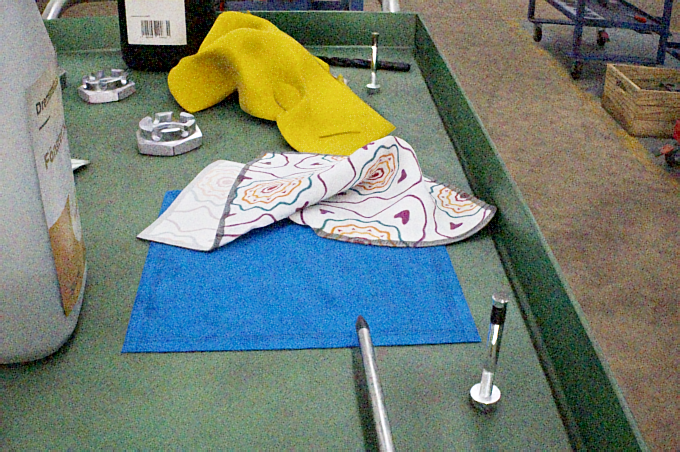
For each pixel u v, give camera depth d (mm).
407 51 770
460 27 4309
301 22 763
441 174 496
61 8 792
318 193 428
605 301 1796
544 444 279
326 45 776
